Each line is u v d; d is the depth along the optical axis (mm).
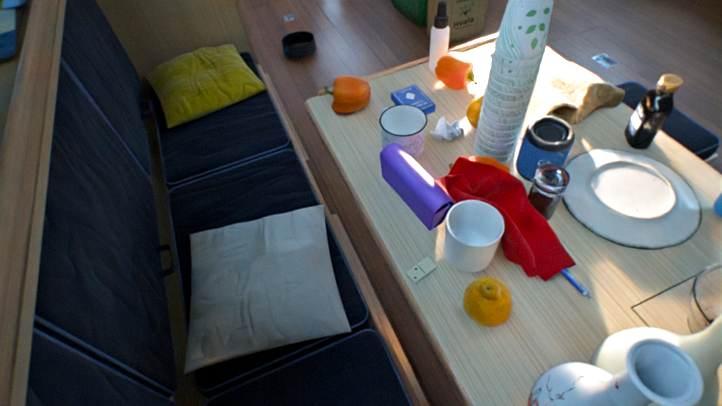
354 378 854
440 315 617
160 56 1583
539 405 412
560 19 2447
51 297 542
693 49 2168
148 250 946
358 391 837
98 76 1061
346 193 1740
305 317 860
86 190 748
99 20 1272
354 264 1173
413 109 803
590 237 679
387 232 716
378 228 723
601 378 396
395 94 920
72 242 639
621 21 2384
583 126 840
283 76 2303
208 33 1592
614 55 2189
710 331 370
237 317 855
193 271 960
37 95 651
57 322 541
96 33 1177
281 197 1173
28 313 447
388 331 1045
